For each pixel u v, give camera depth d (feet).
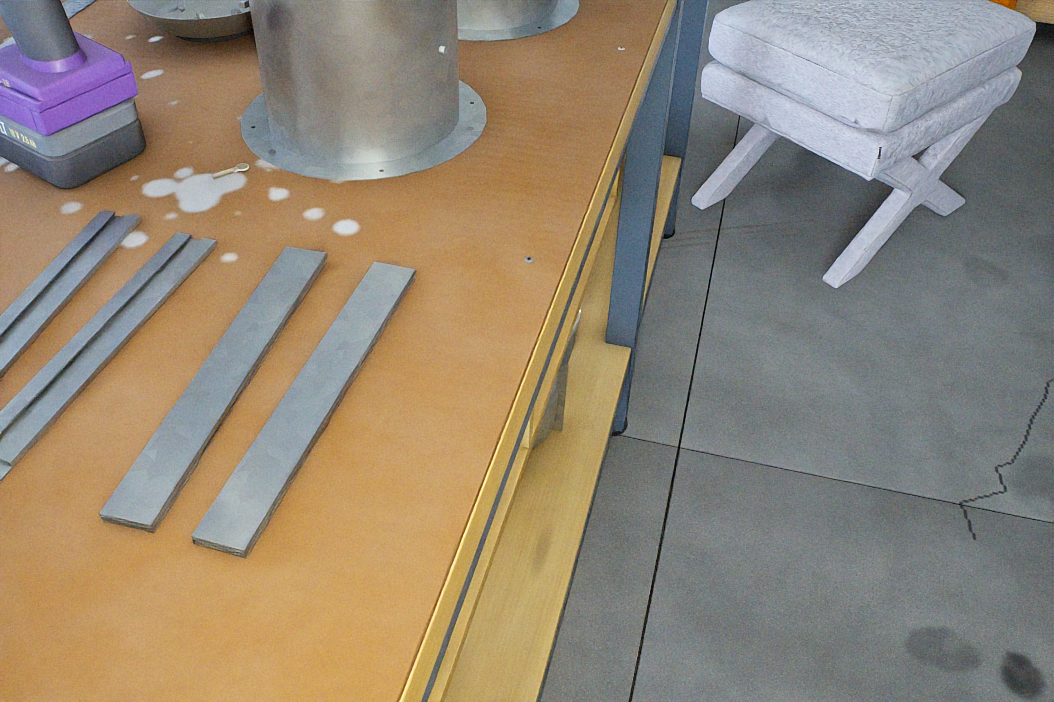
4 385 1.679
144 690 1.252
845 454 5.575
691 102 6.418
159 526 1.457
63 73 2.041
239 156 2.293
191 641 1.310
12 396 1.659
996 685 4.460
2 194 2.147
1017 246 7.257
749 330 6.406
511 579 4.027
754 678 4.475
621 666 4.509
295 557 1.422
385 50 2.099
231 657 1.294
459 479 1.547
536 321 1.852
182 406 1.626
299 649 1.307
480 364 1.755
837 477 5.440
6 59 2.068
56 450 1.567
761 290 6.742
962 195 7.794
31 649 1.290
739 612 4.749
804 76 6.087
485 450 1.596
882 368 6.153
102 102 2.124
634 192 4.520
